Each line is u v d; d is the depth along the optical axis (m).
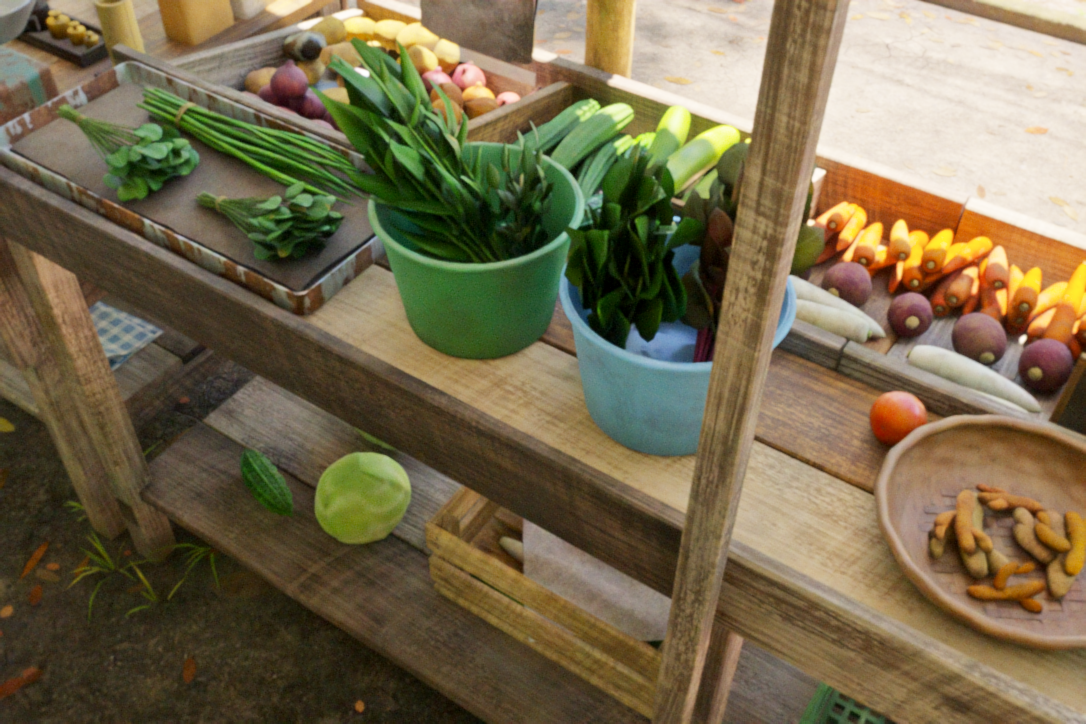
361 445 1.991
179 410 2.322
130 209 1.314
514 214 1.101
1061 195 2.924
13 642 1.914
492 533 1.835
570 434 1.077
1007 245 1.531
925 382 1.094
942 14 3.681
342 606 1.743
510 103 1.696
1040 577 0.951
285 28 1.857
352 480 1.758
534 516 1.093
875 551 0.978
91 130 1.346
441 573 1.705
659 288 0.969
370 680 1.868
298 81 1.613
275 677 1.870
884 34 3.574
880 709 0.954
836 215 1.500
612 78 1.771
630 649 1.508
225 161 1.385
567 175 1.138
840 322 1.348
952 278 1.484
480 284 1.052
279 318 1.160
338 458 1.968
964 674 0.864
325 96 1.025
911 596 0.944
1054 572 0.937
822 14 0.568
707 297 0.983
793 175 0.638
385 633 1.708
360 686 1.859
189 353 2.081
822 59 0.585
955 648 0.907
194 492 1.908
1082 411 1.049
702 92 3.295
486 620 1.723
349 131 1.039
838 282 1.400
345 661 1.894
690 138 1.735
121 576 2.016
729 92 3.297
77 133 1.429
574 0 3.730
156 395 2.031
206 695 1.845
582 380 1.067
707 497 0.863
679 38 3.540
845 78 3.364
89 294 1.642
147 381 2.020
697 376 0.948
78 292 1.613
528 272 1.061
